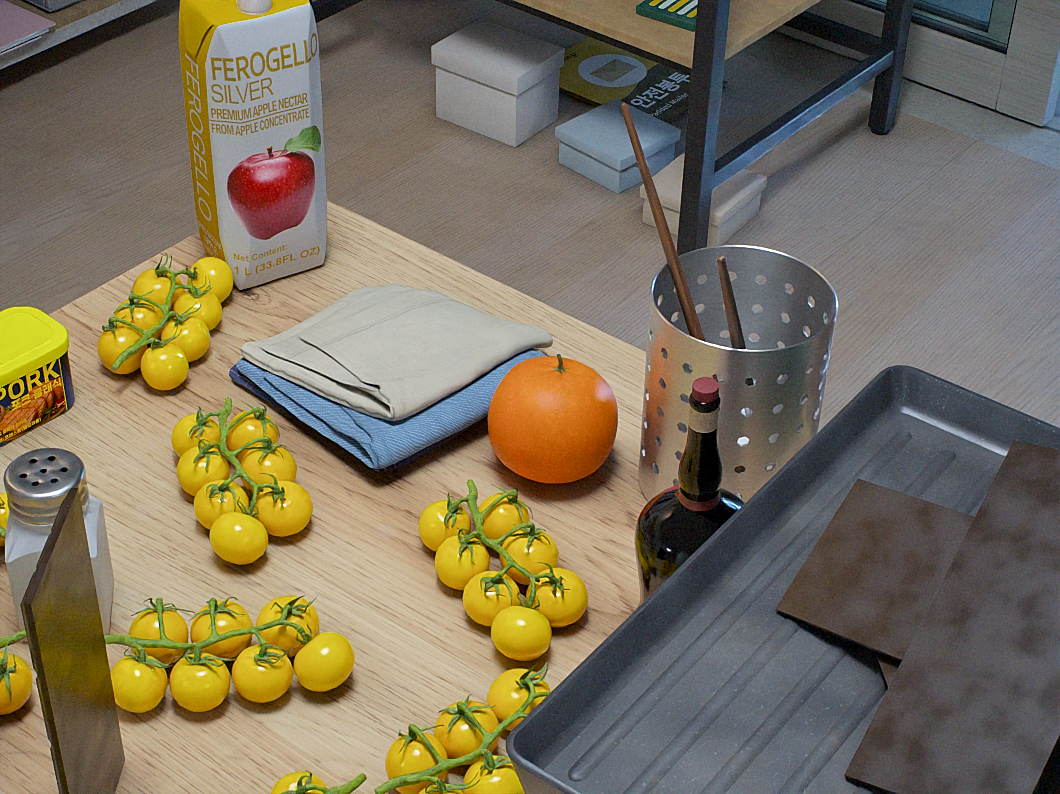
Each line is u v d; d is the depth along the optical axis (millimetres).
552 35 3095
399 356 1126
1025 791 714
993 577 779
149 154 2765
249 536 1001
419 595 1005
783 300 1055
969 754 733
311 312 1210
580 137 2712
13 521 938
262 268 1219
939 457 912
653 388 1021
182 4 1139
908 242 2620
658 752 761
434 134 2830
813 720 776
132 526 1044
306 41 1142
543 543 999
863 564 818
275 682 927
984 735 735
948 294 2521
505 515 1016
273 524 1023
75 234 2591
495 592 972
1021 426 911
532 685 910
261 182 1178
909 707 757
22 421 1099
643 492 1071
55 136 2800
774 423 999
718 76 2365
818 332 1039
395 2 3179
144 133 2813
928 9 2966
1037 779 715
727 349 968
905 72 2975
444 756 887
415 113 2879
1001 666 751
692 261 1043
